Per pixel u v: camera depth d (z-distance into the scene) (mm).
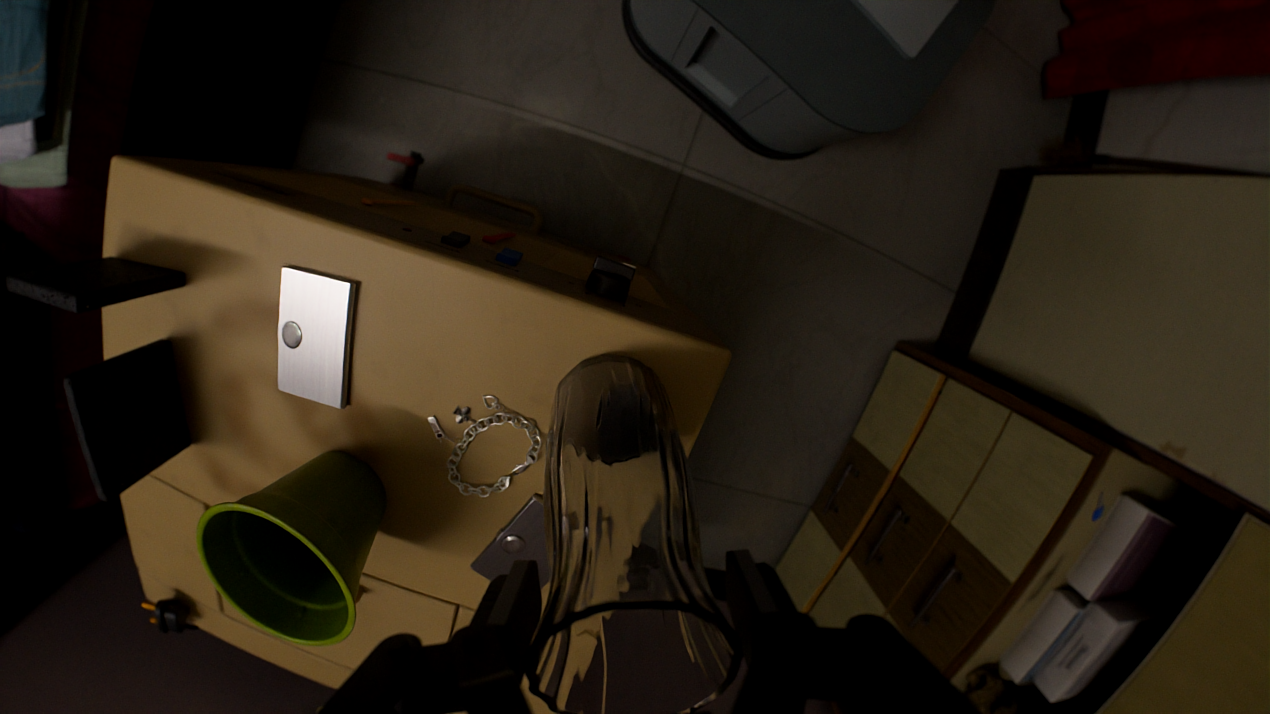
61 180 283
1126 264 498
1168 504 446
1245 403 285
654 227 828
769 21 472
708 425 940
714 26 494
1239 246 313
